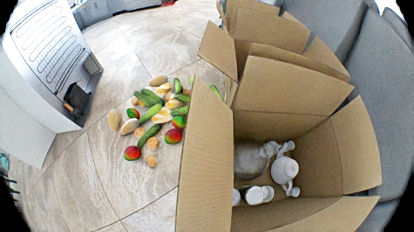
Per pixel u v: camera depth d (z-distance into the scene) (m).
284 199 0.411
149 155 0.494
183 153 0.146
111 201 0.379
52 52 0.258
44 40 0.173
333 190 0.209
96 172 0.446
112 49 1.093
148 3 1.897
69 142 0.502
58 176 0.340
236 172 0.507
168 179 0.485
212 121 0.223
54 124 0.399
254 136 0.497
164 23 1.406
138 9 2.019
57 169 0.365
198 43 1.070
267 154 0.486
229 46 0.463
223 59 0.381
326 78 0.208
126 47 1.084
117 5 1.922
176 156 0.546
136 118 0.595
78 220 0.230
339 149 0.245
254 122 0.381
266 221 0.210
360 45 0.197
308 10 0.447
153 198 0.428
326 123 0.332
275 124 0.389
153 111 0.608
